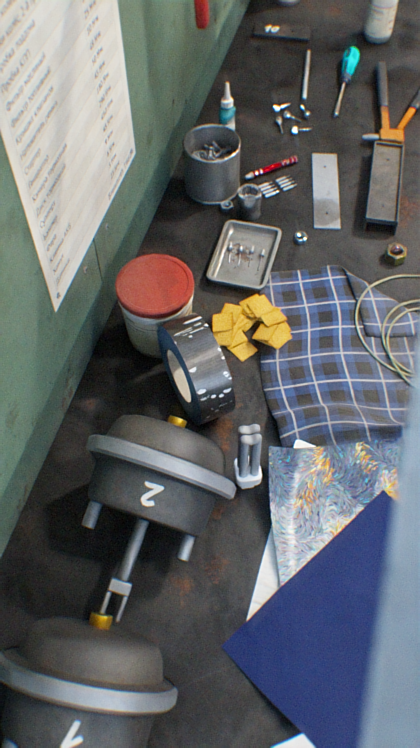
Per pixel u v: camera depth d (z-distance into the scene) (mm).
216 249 1195
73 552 927
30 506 962
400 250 1201
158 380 1073
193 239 1232
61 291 880
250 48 1542
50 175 781
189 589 900
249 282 1171
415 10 1622
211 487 823
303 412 1010
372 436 1008
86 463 997
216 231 1242
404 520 156
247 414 1040
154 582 905
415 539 154
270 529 943
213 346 932
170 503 814
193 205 1278
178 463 803
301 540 933
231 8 1488
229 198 1280
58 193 810
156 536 938
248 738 807
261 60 1518
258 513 955
